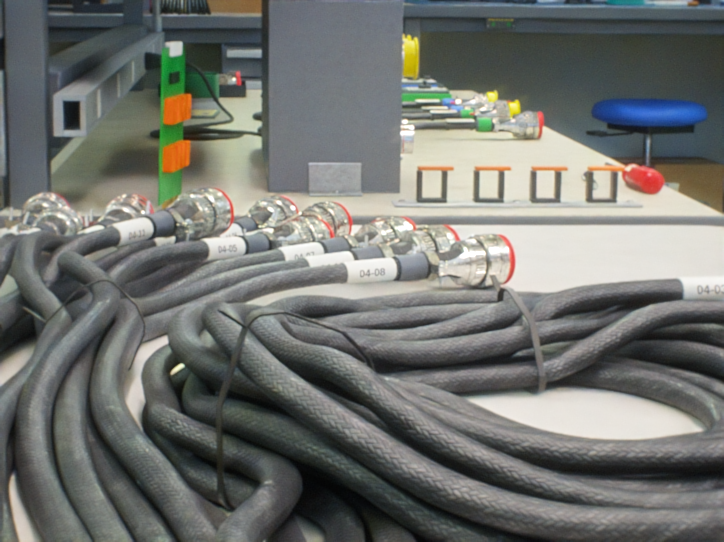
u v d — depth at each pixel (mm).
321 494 713
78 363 877
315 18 1774
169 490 684
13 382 835
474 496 650
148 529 667
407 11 4870
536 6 4899
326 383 734
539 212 1684
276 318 788
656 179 1827
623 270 1354
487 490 652
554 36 5680
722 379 940
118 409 794
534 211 1691
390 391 689
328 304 1007
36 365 843
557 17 4909
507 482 664
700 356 939
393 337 940
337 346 900
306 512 715
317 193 1788
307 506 714
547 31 4959
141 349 1048
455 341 930
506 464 665
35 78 1630
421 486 656
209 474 740
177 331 844
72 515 681
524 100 5714
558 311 965
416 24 4909
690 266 1377
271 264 1207
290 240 1303
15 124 1637
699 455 690
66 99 1615
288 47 1778
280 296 1227
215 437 740
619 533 640
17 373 856
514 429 695
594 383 957
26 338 1076
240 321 755
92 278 1012
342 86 1790
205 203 1285
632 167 1886
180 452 771
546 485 661
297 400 686
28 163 1645
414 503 665
